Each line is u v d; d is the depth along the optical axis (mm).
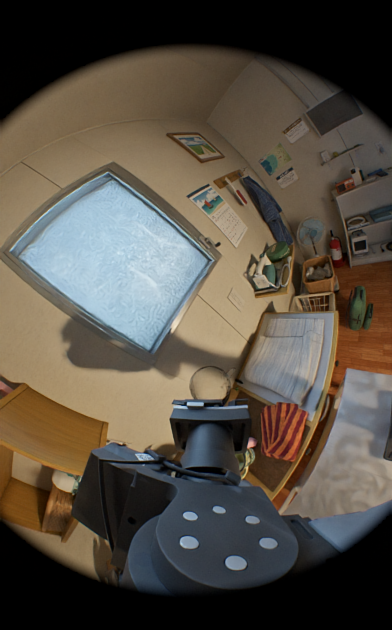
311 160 460
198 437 100
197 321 493
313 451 475
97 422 293
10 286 175
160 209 407
